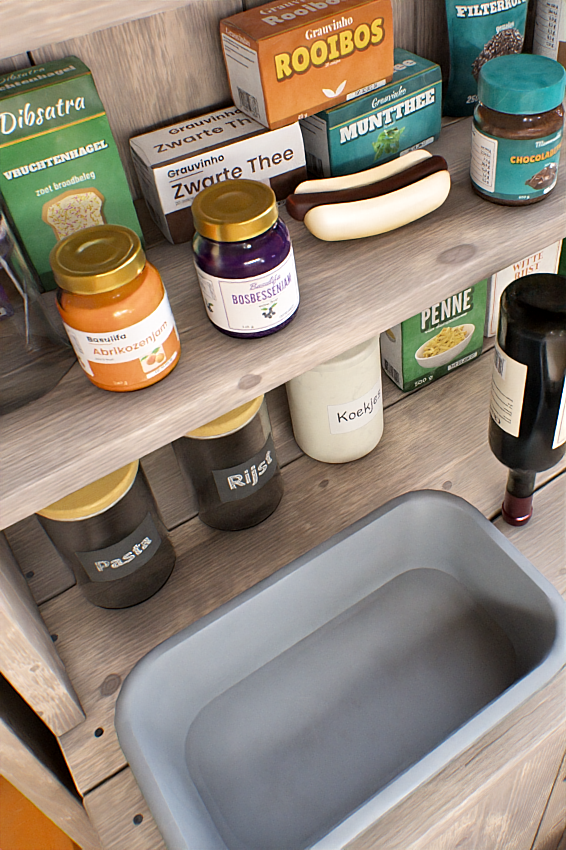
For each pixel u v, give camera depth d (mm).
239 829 636
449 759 591
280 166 708
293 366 607
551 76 654
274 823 637
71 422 558
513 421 685
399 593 775
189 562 818
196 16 696
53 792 743
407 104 752
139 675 646
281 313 598
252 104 681
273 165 703
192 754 678
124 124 714
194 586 798
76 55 655
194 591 794
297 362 607
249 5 720
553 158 691
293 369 609
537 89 639
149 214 741
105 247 526
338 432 856
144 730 634
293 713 698
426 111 774
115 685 730
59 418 562
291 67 655
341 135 720
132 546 725
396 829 635
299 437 895
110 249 525
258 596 693
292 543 827
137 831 643
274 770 666
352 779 658
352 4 671
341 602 762
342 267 669
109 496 671
